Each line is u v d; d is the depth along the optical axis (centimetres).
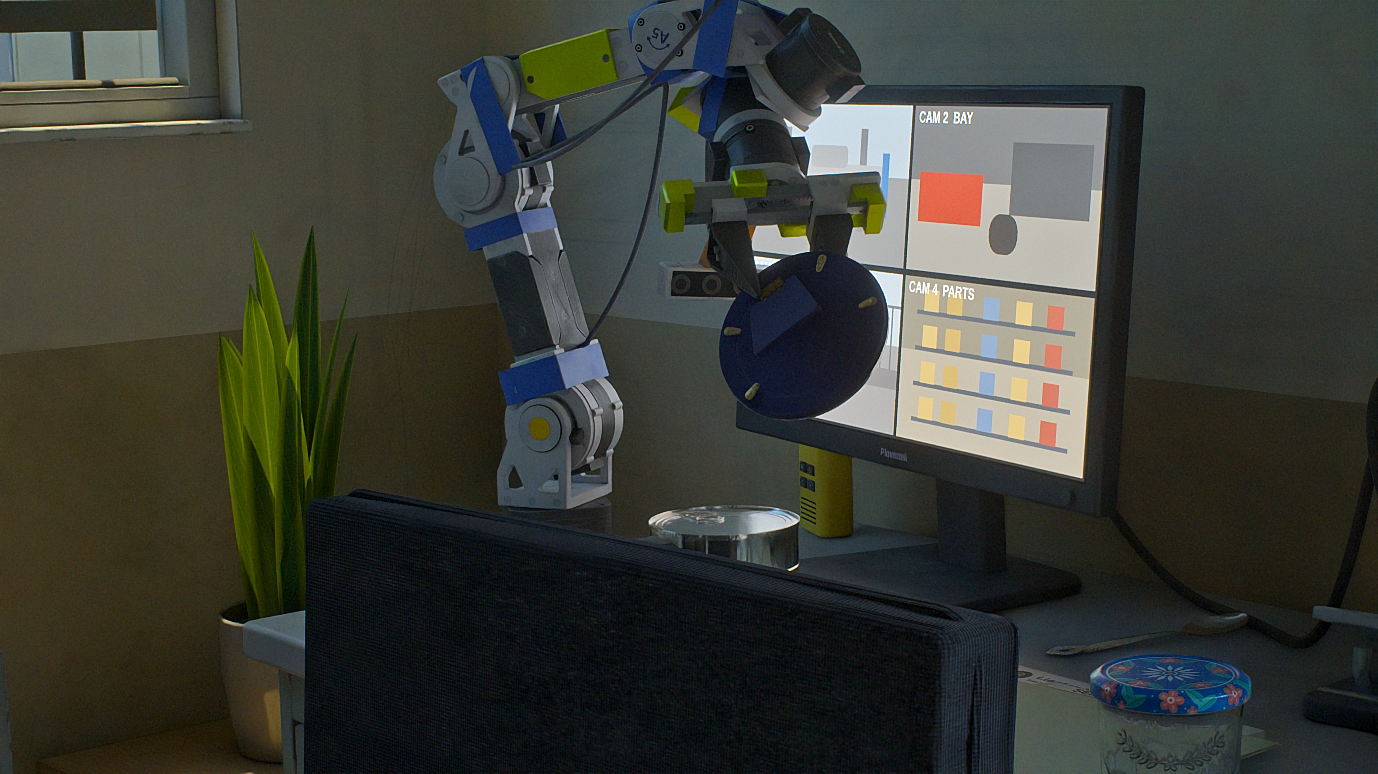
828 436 195.1
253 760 223.8
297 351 217.3
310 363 226.9
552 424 182.5
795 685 93.5
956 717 89.0
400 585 112.4
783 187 169.8
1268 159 179.2
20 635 230.0
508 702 106.8
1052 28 194.5
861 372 160.3
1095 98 165.0
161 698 240.2
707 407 234.8
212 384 240.4
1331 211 175.3
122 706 237.5
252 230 217.9
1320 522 179.2
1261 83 178.9
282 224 243.7
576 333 186.2
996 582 185.4
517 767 106.6
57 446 230.5
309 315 227.0
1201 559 188.5
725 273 167.4
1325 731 148.1
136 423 235.5
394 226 252.2
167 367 237.1
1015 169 172.8
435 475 258.6
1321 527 179.2
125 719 237.9
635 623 100.3
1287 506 181.4
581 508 184.4
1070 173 167.3
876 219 171.5
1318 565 179.8
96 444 233.1
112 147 231.1
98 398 232.7
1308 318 178.0
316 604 117.6
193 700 242.5
